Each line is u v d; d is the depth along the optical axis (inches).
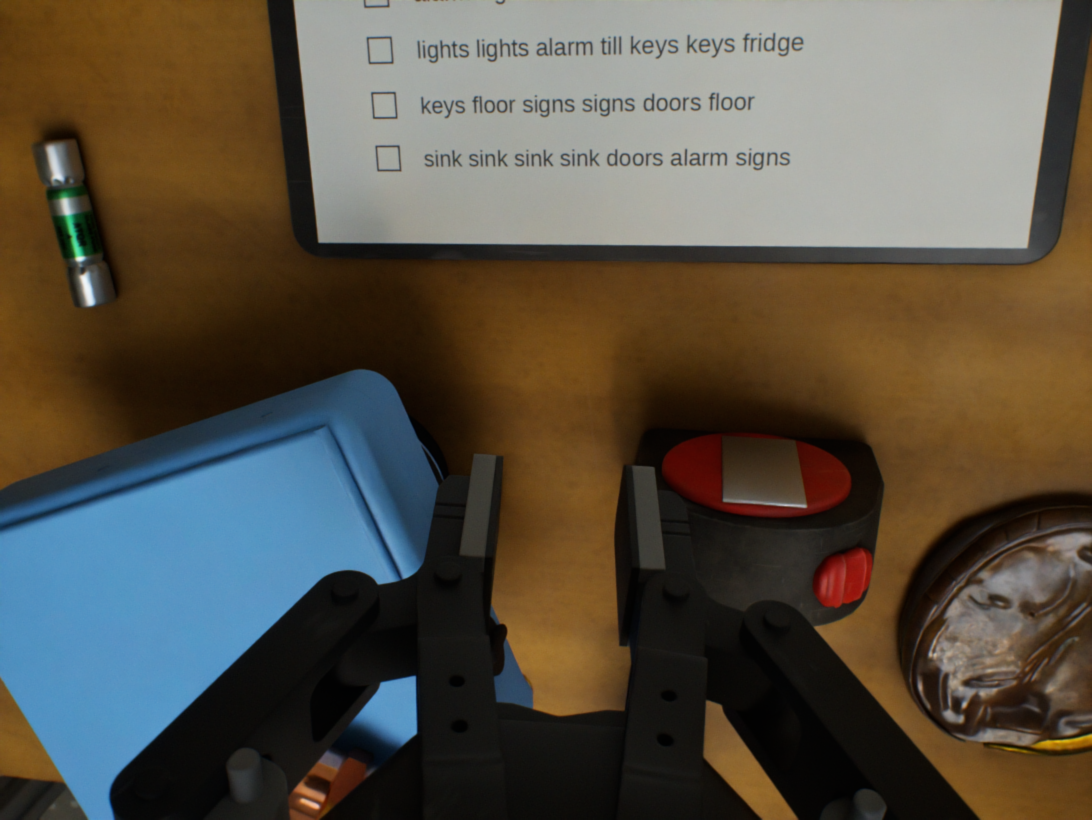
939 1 10.69
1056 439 12.30
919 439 12.55
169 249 13.15
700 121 11.47
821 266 12.00
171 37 12.20
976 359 12.11
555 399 13.08
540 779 6.18
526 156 11.89
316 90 11.98
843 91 11.14
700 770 6.05
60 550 10.19
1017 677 12.87
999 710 13.24
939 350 12.14
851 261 11.81
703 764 6.40
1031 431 12.31
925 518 12.90
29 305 13.74
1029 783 14.02
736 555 10.59
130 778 5.92
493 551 7.89
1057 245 11.53
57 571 10.28
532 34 11.41
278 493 9.58
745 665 7.41
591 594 14.00
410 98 11.85
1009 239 11.41
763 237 11.81
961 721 13.23
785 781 7.21
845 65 11.04
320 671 6.83
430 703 6.31
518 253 12.36
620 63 11.38
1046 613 12.53
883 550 13.14
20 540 10.22
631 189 11.84
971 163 11.20
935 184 11.33
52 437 14.42
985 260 11.58
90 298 13.01
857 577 10.60
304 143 12.28
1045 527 12.24
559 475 13.45
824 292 12.10
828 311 12.17
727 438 12.17
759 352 12.47
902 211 11.48
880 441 12.64
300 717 6.77
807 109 11.25
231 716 6.34
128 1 12.12
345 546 9.67
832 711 6.76
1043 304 11.78
